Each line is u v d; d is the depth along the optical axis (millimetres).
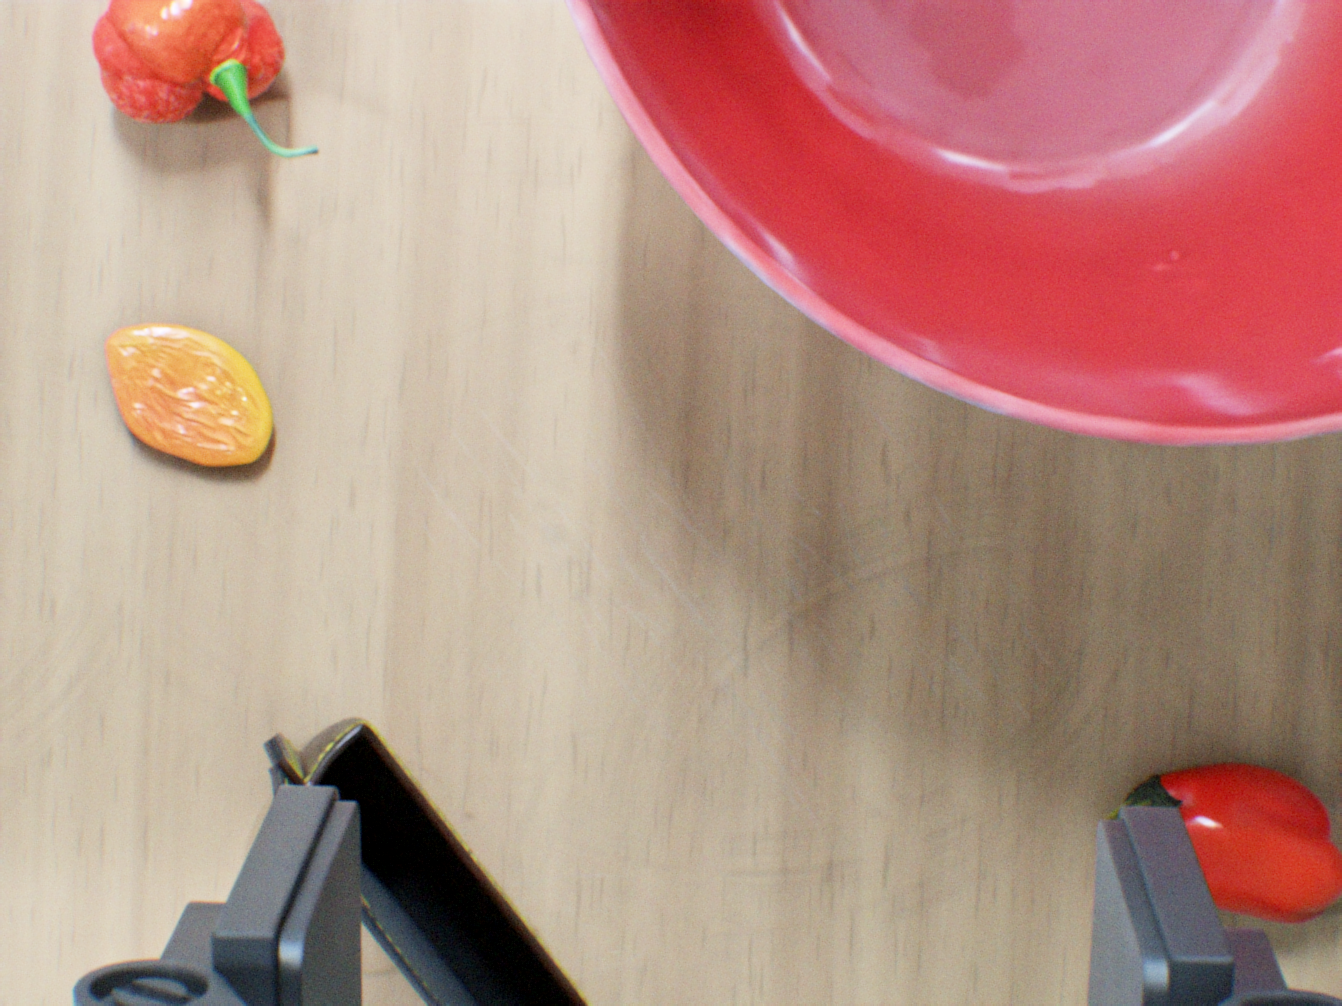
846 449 767
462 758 755
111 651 743
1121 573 777
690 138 670
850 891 768
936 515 770
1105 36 771
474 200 755
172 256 745
